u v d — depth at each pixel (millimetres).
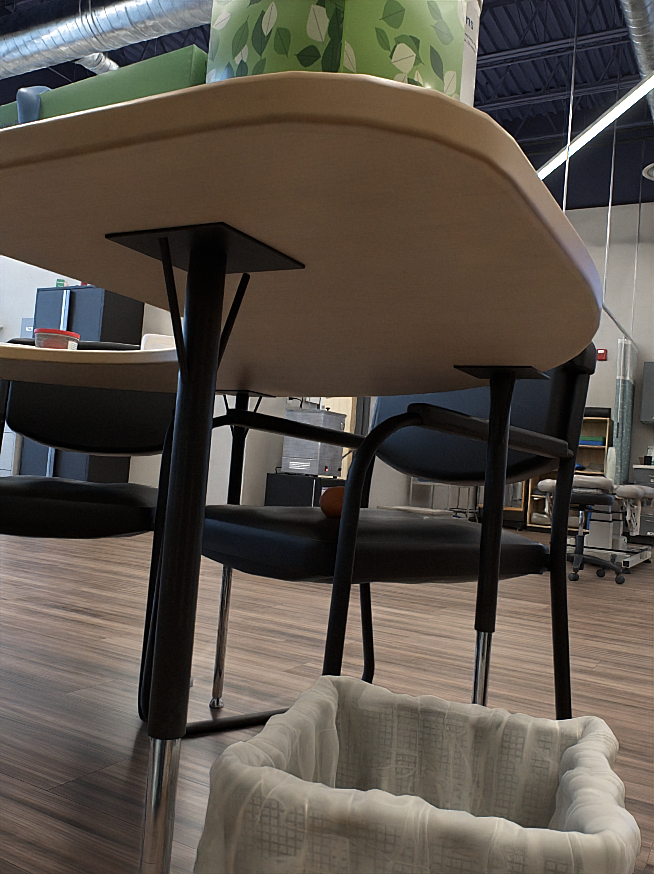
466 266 587
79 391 2065
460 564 1263
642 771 1549
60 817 1158
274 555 1193
